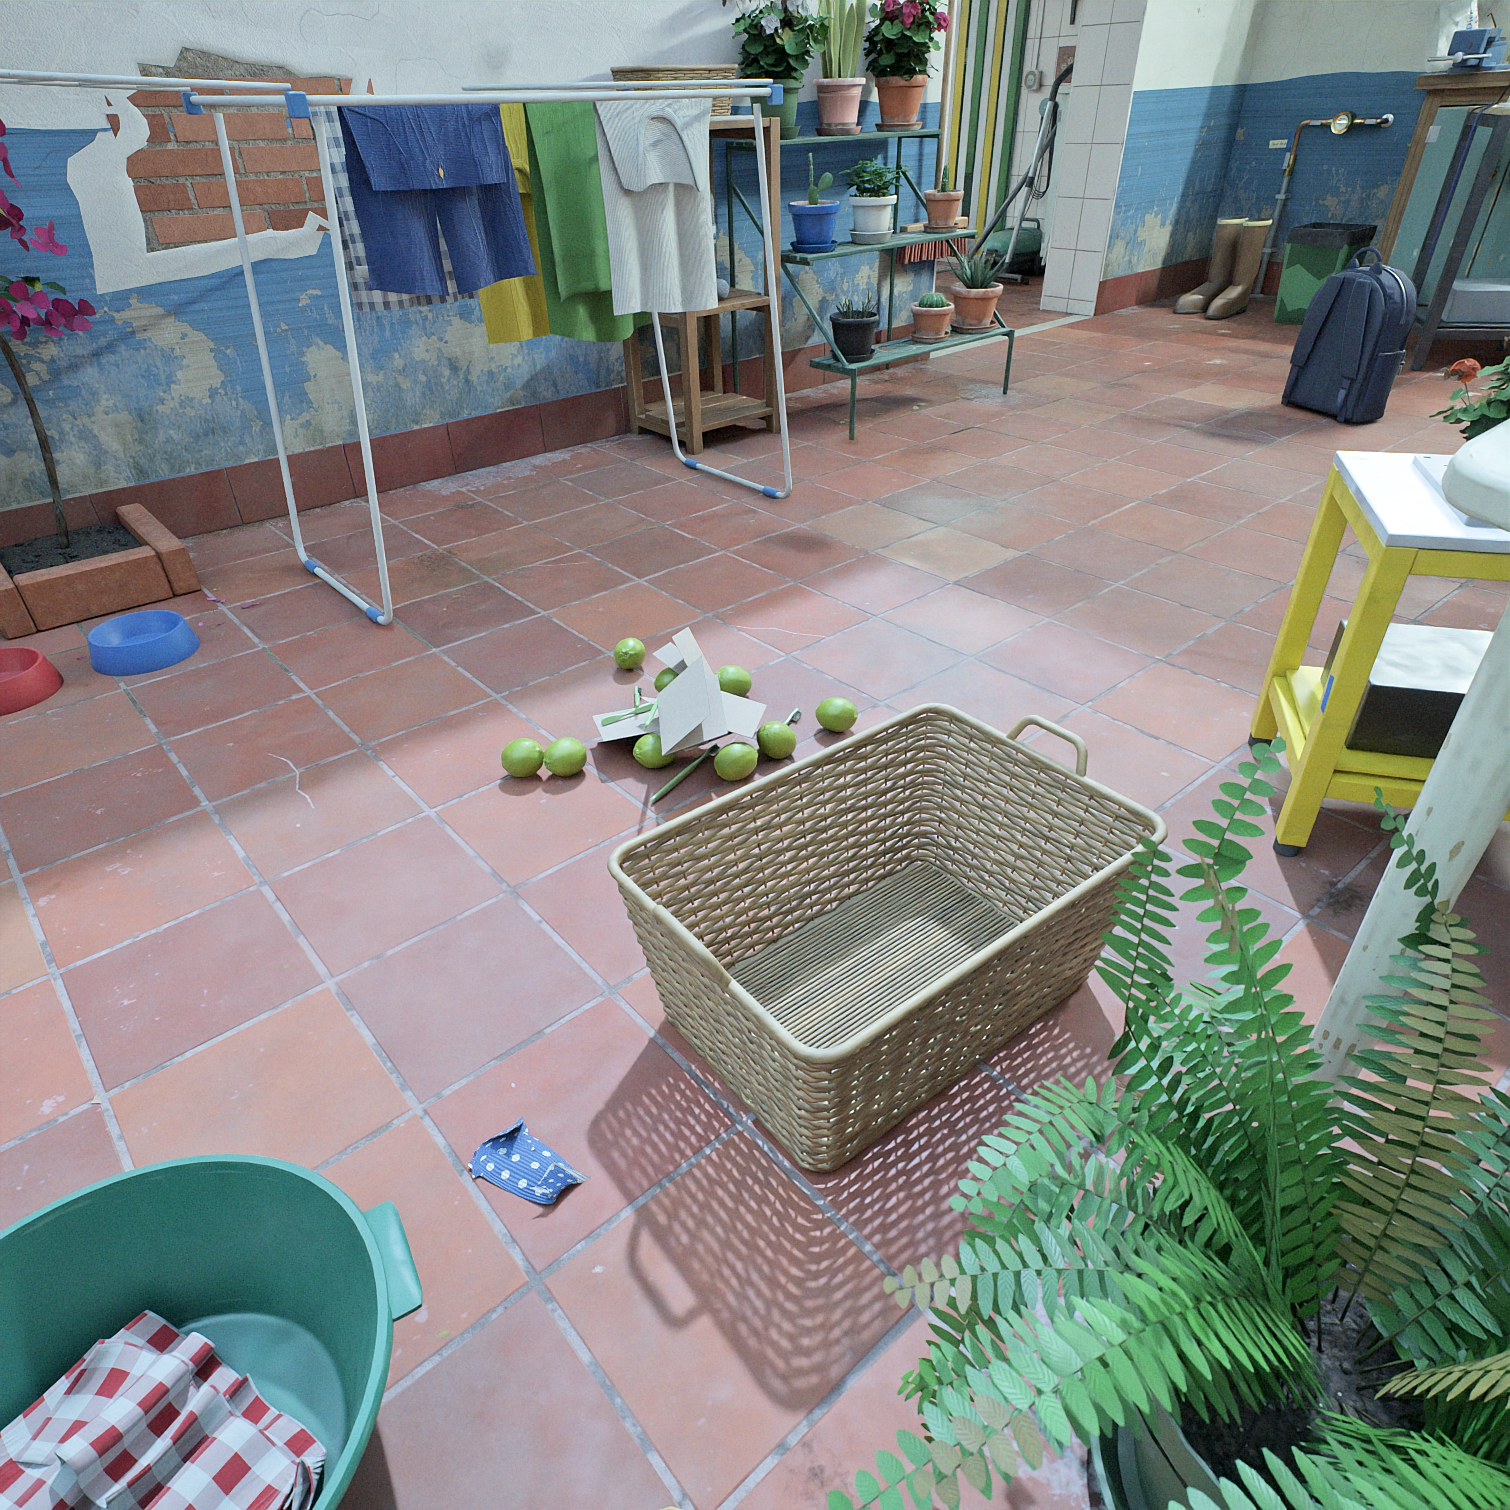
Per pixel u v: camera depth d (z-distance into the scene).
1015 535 2.421
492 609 2.134
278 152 2.317
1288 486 2.656
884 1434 0.811
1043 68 5.344
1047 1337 0.471
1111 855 1.145
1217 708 1.729
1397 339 2.969
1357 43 4.325
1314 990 1.192
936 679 1.837
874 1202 0.975
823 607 2.107
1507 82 3.543
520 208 1.984
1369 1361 0.673
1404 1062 0.663
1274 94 4.610
